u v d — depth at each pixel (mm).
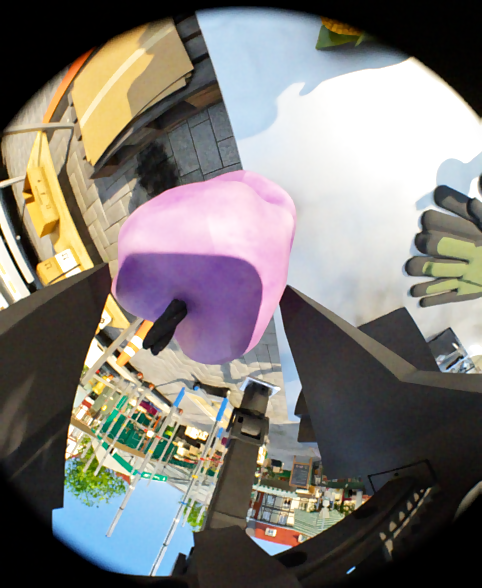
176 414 3118
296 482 3407
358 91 61
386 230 130
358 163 104
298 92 78
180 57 178
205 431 4833
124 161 566
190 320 54
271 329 986
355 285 176
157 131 444
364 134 85
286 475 11732
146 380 2795
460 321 140
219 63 67
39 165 422
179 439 5278
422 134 61
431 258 119
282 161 124
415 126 59
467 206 72
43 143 329
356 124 82
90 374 757
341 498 1705
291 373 316
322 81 65
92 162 452
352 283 176
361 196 121
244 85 82
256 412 321
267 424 298
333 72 56
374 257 150
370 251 148
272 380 1345
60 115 346
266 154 124
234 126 112
